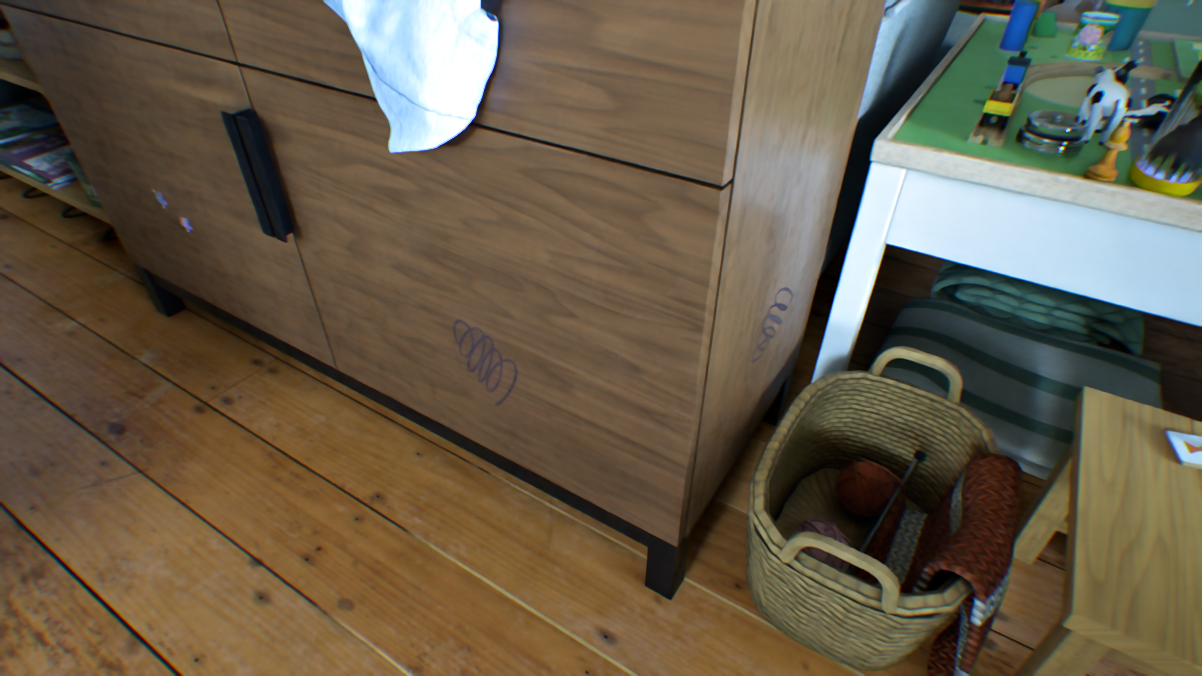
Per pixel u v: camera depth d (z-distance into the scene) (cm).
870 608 67.2
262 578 87.0
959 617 80.7
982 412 111.1
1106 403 75.6
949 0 117.7
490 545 91.3
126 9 80.4
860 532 92.0
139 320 132.4
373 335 89.9
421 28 50.1
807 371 121.4
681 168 49.9
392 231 74.6
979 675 77.7
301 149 75.8
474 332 76.4
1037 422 109.4
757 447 106.2
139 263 124.9
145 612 83.1
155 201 105.8
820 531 82.4
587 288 62.3
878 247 90.5
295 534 92.5
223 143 84.6
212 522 93.9
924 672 77.9
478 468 102.3
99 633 80.9
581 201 57.0
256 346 126.1
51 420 109.8
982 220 82.3
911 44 102.0
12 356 123.0
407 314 82.3
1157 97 91.3
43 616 82.6
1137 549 60.1
